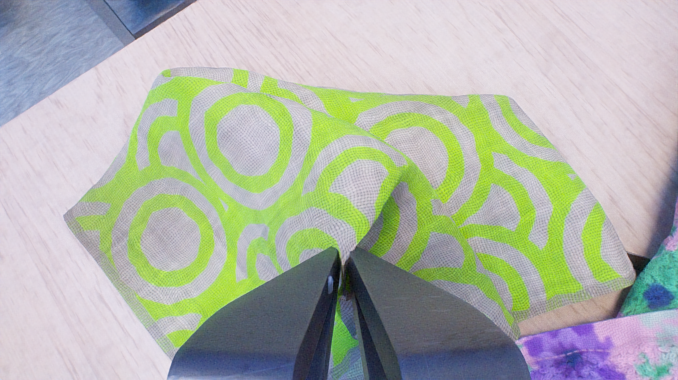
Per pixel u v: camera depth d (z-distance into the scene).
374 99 0.198
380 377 0.107
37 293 0.210
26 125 0.233
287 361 0.070
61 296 0.209
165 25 0.244
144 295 0.206
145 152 0.206
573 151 0.216
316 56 0.235
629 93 0.222
